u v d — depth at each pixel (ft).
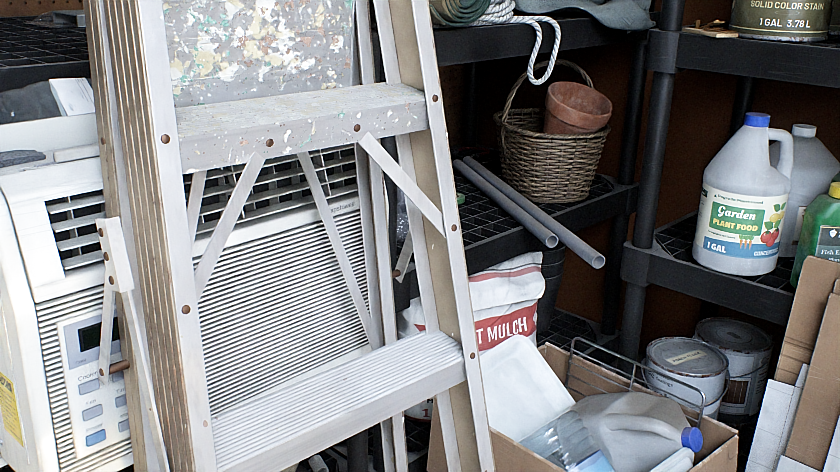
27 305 2.490
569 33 5.422
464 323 3.120
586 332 7.228
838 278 4.408
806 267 4.529
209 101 2.687
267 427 2.656
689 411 4.889
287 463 2.652
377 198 3.274
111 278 2.343
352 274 3.351
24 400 2.603
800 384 4.556
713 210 4.869
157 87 2.204
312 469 5.207
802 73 4.314
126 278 2.324
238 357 3.177
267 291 3.202
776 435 4.671
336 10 2.923
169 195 2.253
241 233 3.034
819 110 5.860
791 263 5.174
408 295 4.874
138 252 2.389
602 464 4.491
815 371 4.440
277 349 3.323
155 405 2.424
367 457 5.068
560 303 7.946
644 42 6.222
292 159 3.228
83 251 2.741
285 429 2.652
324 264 3.417
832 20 4.880
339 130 2.674
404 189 2.900
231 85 2.725
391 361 3.080
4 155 2.607
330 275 3.457
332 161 3.423
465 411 3.345
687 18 6.381
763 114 4.794
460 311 3.099
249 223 3.094
